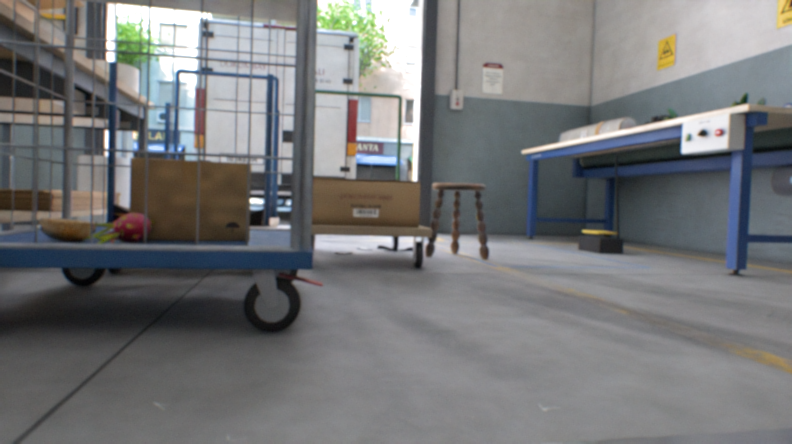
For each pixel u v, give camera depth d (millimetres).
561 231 5312
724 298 1806
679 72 4097
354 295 1629
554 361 1006
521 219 5220
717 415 765
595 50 5264
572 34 5259
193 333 1120
